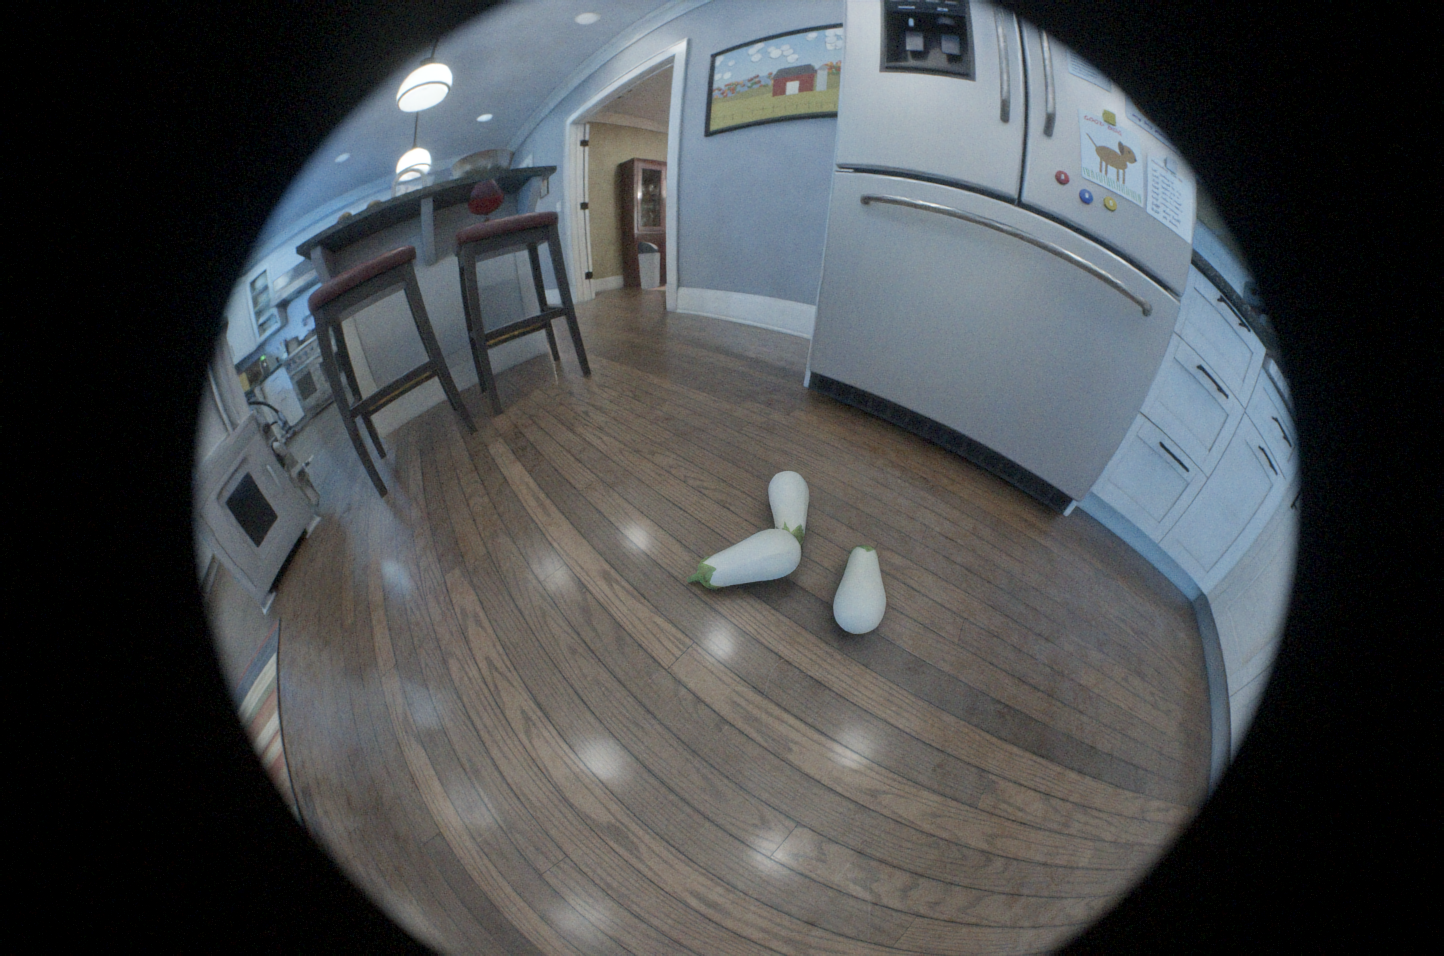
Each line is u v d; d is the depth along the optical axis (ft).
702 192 4.329
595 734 0.947
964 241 1.414
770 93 2.291
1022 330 1.510
